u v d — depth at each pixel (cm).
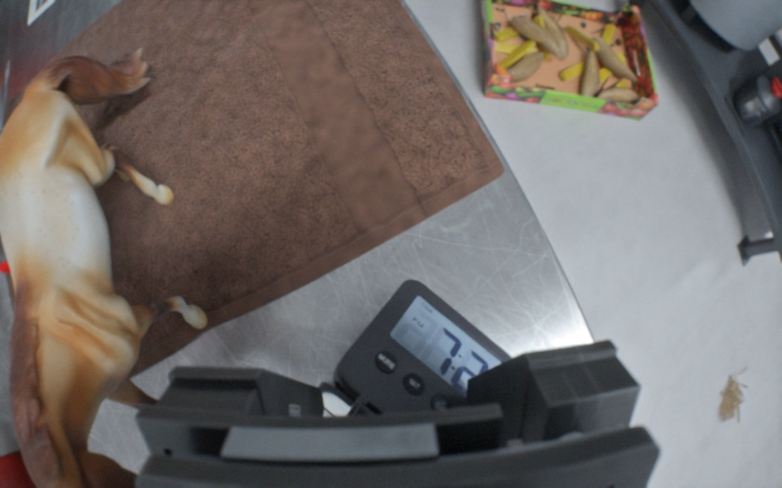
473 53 119.9
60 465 7.8
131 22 25.7
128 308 14.6
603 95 108.3
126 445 22.5
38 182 11.6
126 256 23.5
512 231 23.2
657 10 98.0
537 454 6.6
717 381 104.7
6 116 25.7
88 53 25.7
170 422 7.7
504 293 22.8
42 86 13.2
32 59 26.7
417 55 24.2
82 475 8.5
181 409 8.1
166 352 22.7
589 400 8.3
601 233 112.2
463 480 6.3
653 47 118.7
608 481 6.4
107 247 14.6
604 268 111.0
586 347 9.8
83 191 13.3
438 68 24.0
